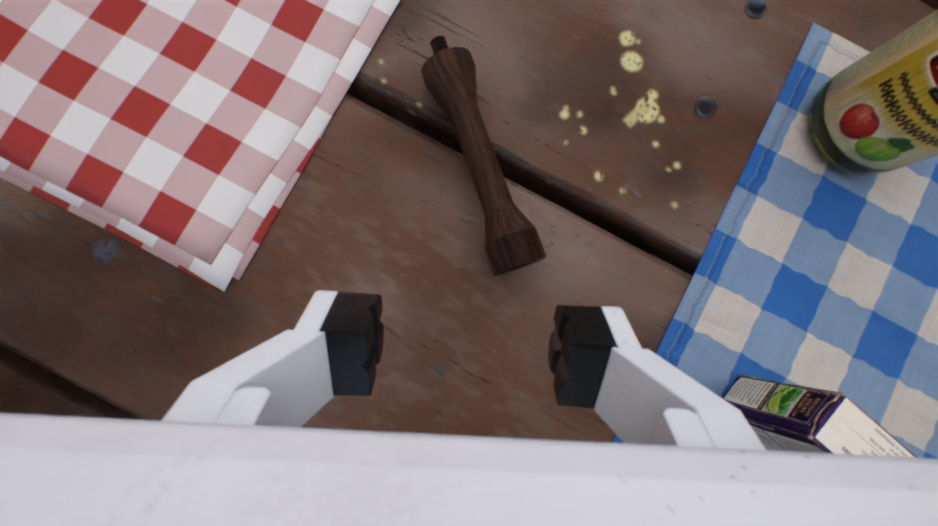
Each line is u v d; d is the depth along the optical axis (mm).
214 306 269
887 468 59
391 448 57
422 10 290
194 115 276
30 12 278
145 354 266
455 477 53
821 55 296
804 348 278
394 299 273
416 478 53
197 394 72
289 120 277
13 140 270
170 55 279
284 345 84
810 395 216
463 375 271
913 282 284
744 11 298
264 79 279
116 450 54
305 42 282
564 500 52
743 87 293
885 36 300
